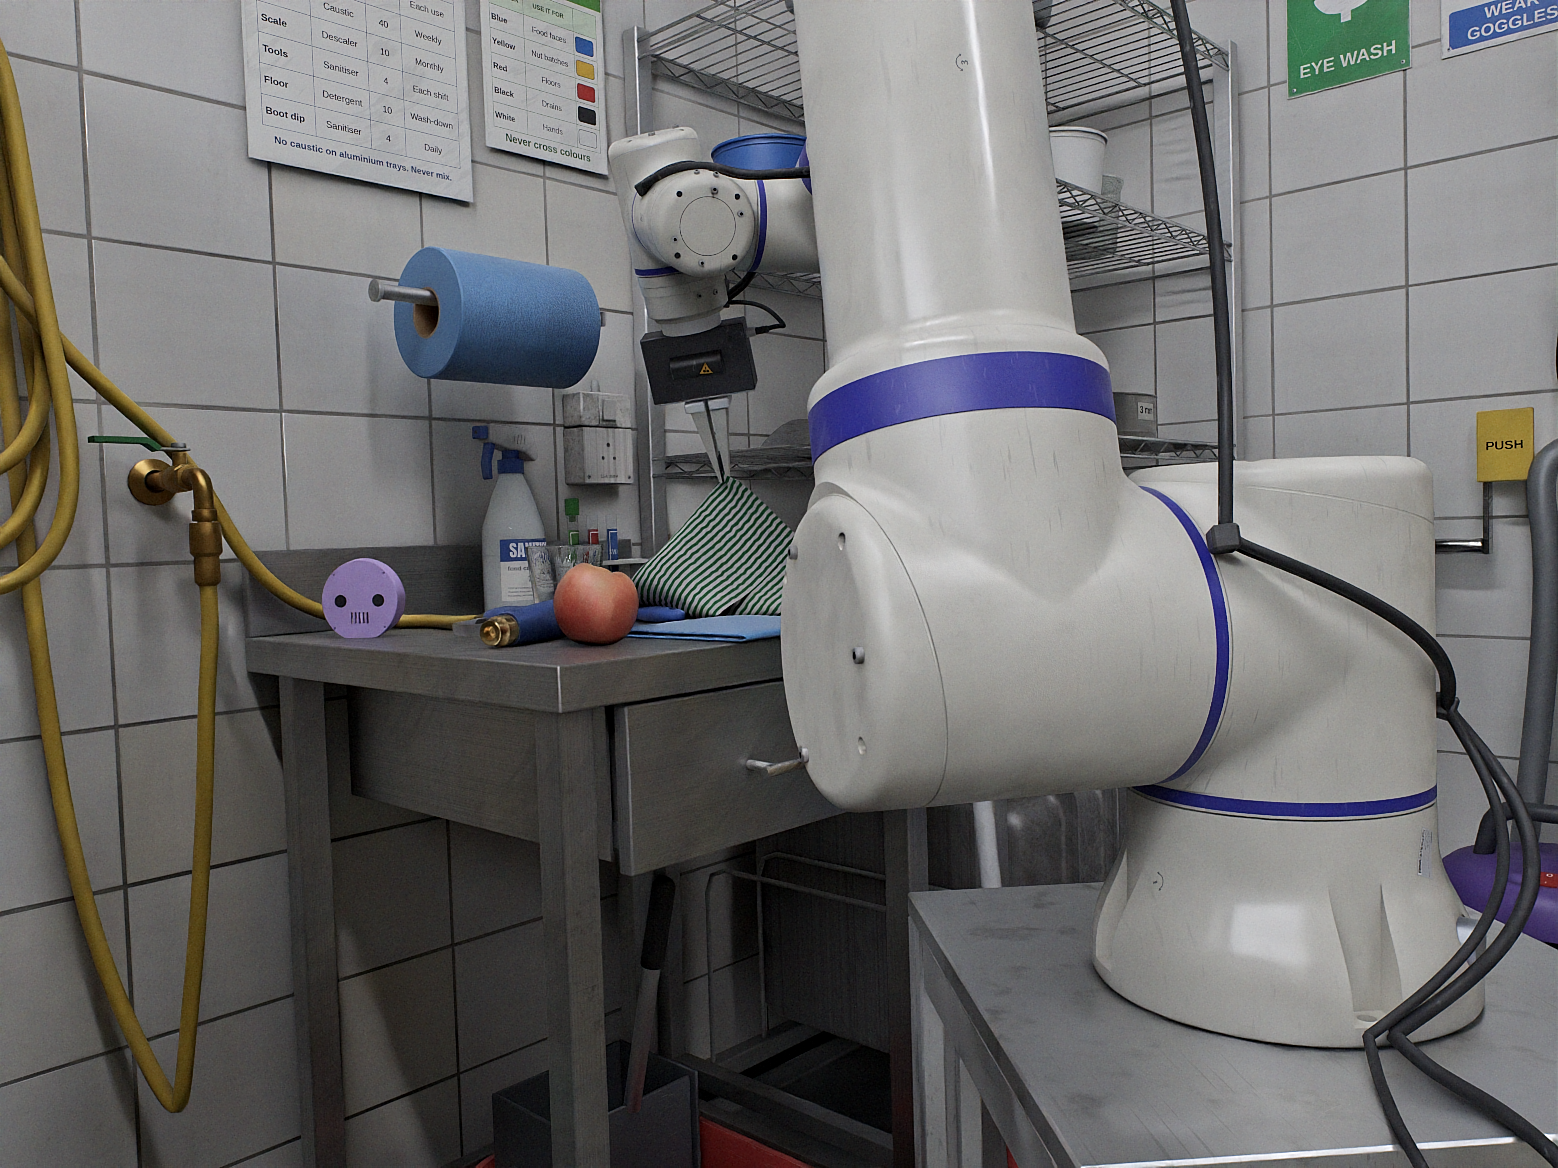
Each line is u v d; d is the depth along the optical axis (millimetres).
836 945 1814
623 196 1305
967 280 582
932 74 599
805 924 1856
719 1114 1671
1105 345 2153
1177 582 566
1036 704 544
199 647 1371
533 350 1447
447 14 1585
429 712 1297
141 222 1324
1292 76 1908
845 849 1792
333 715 1488
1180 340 2058
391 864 1546
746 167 1741
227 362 1392
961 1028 696
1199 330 2035
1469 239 1754
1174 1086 545
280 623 1419
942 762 546
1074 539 556
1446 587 1798
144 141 1326
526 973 1699
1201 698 569
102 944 1241
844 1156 1810
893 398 571
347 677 1238
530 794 1177
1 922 1230
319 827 1405
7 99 1150
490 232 1650
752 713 1168
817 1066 2110
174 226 1349
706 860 1952
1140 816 660
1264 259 1955
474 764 1242
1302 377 1924
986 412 558
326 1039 1412
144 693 1328
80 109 1280
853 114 614
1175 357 2066
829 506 580
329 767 1485
